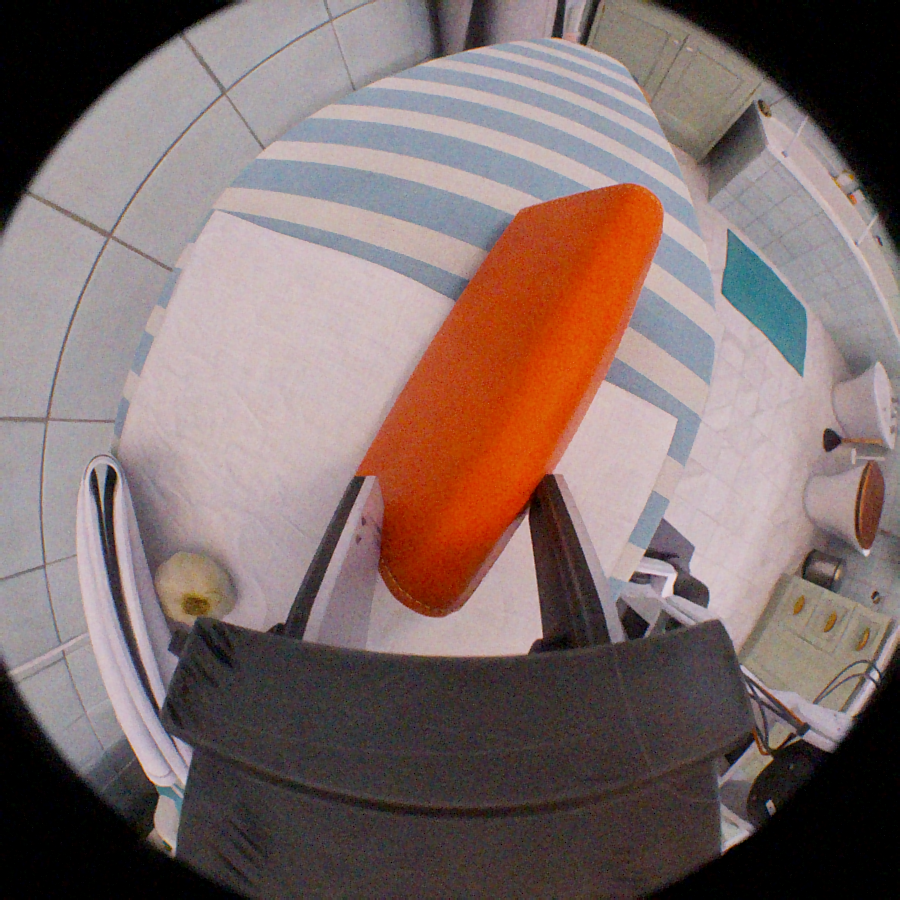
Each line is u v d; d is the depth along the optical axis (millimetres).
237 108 136
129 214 123
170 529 160
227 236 153
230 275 154
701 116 637
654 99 713
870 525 515
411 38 195
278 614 159
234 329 155
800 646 640
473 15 166
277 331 154
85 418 169
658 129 139
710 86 429
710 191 921
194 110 103
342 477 154
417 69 144
